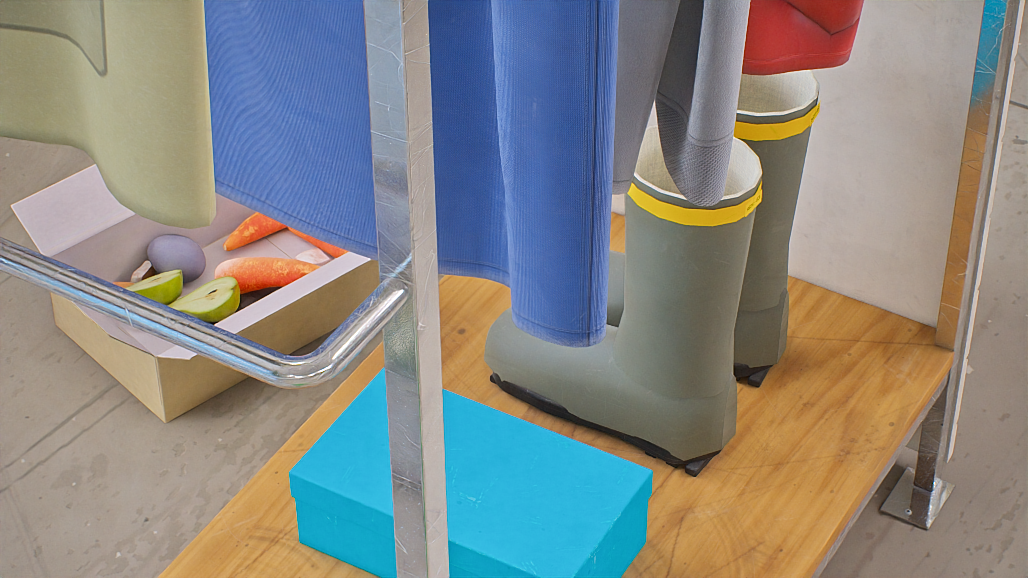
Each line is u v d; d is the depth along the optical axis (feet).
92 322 9.134
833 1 6.310
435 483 4.600
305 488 7.325
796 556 7.471
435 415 4.491
